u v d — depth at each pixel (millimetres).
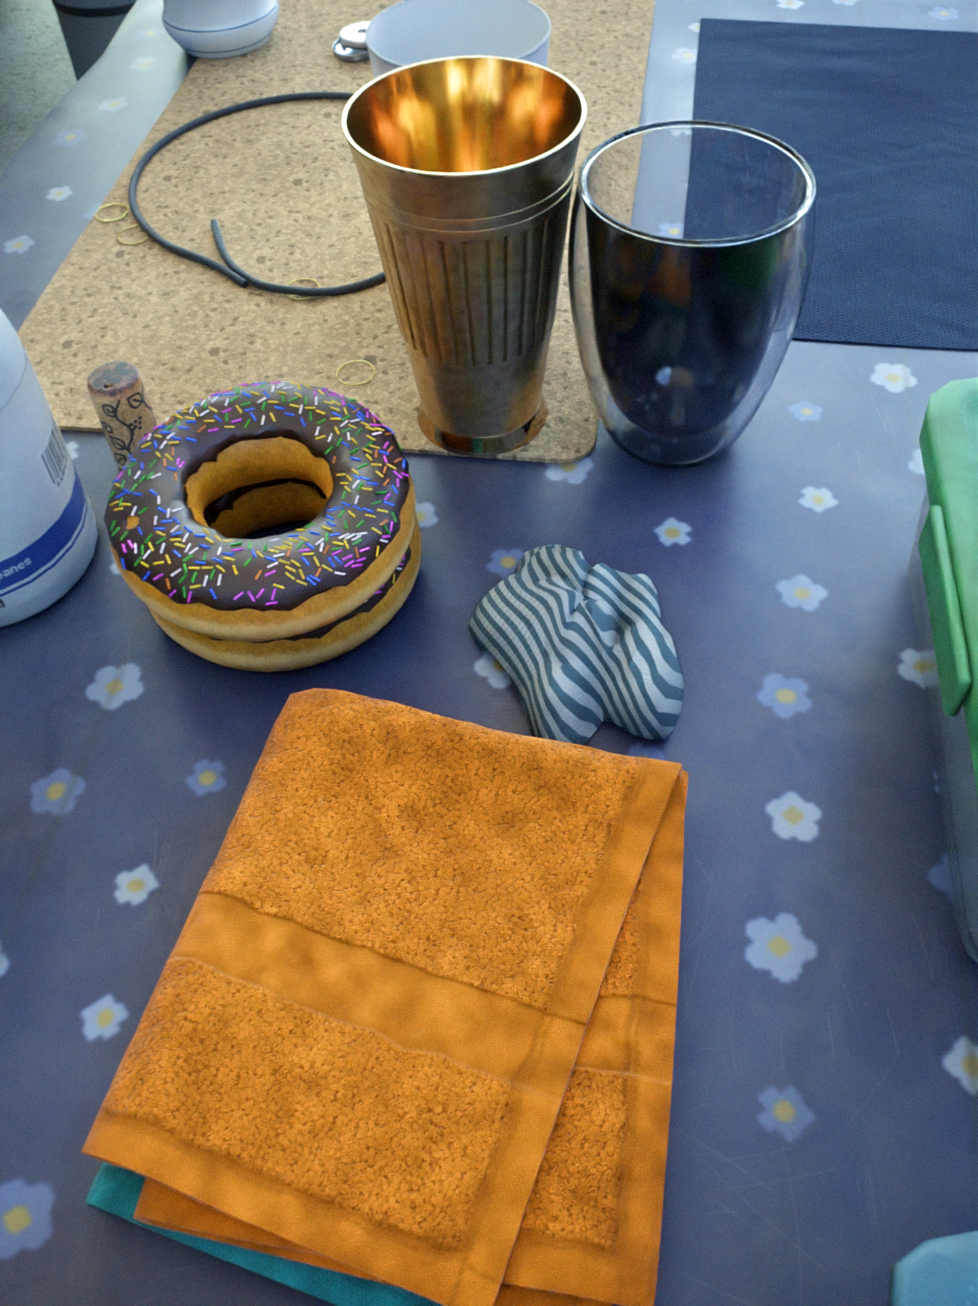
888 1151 309
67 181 637
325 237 586
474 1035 303
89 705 412
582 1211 279
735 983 340
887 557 440
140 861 373
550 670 383
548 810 341
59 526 425
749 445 482
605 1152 288
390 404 503
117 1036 337
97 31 1812
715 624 424
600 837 337
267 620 368
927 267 553
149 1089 291
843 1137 311
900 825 370
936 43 698
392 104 418
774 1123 315
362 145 409
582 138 637
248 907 324
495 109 428
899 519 452
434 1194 279
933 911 351
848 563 439
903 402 495
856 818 372
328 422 405
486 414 464
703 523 455
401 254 406
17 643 431
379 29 483
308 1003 310
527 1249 274
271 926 322
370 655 421
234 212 604
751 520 455
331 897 329
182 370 524
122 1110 289
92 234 598
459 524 460
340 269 568
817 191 598
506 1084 294
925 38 702
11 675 422
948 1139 310
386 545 380
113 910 362
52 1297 294
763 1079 322
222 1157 284
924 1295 203
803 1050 327
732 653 415
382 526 379
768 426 488
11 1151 318
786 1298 288
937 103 651
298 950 318
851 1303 286
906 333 522
